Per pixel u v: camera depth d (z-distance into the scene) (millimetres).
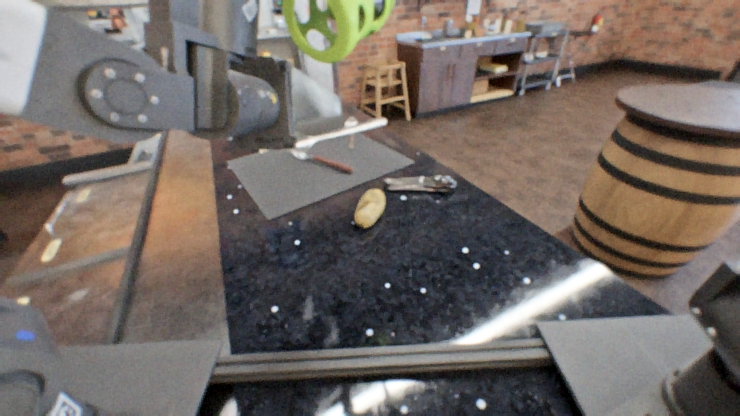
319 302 391
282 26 5524
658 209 1435
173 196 647
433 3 3860
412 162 701
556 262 433
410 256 453
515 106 4338
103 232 938
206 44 206
